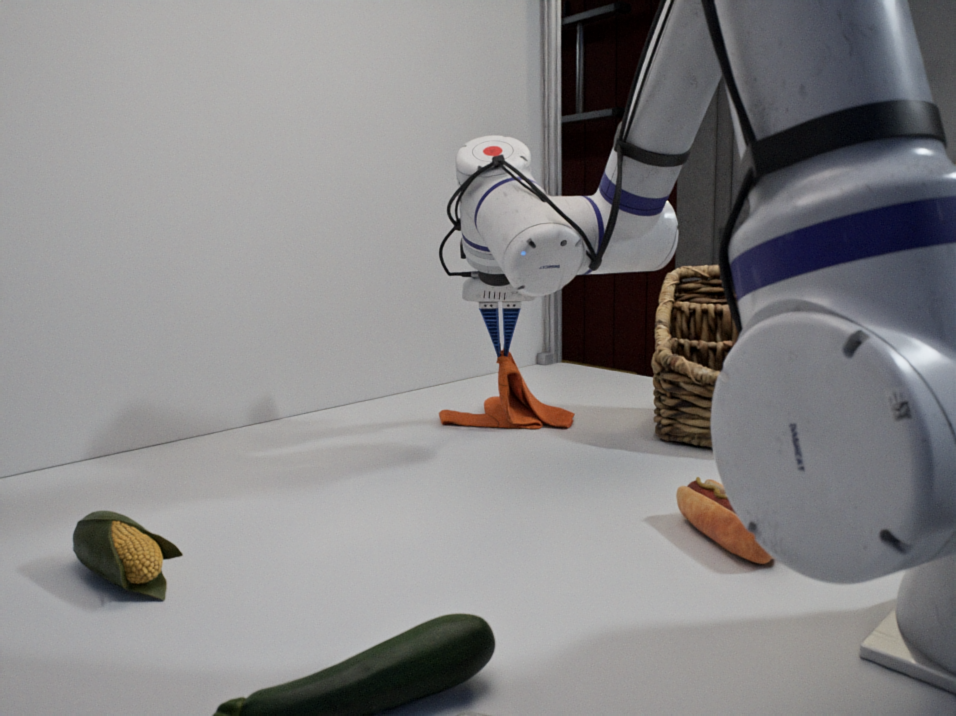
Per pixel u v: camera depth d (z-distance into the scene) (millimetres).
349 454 1095
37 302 1020
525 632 611
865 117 406
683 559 735
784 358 414
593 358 2790
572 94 2691
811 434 401
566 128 2735
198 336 1185
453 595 674
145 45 1075
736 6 456
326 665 569
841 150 411
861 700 511
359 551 769
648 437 1148
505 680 546
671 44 755
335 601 667
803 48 423
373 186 1379
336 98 1303
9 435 1015
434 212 1486
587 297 2771
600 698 523
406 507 886
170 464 1063
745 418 448
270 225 1247
